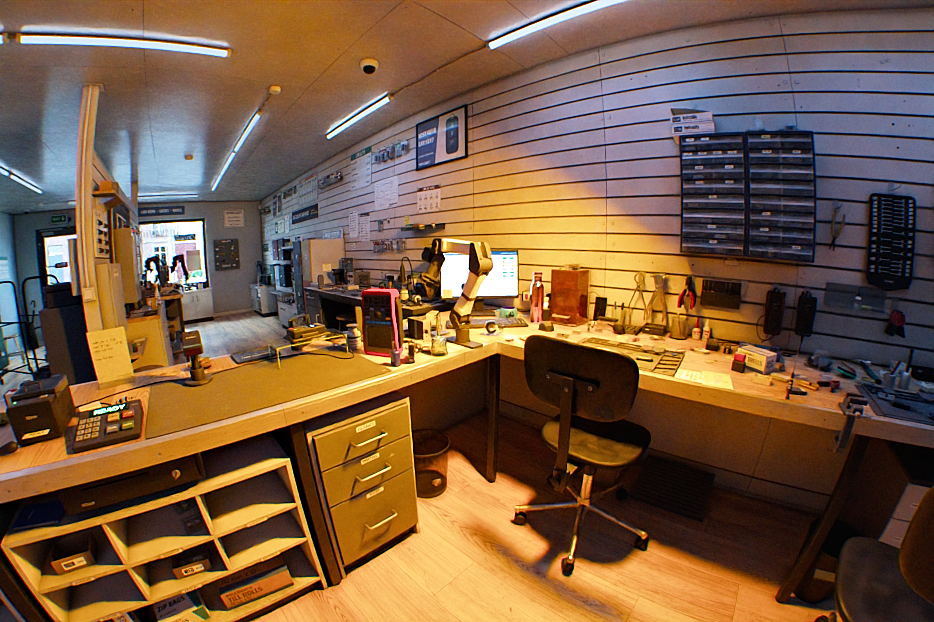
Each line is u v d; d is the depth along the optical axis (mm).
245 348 4094
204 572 718
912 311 725
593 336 1575
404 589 1049
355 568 1130
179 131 2259
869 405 604
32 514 395
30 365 2660
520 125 2033
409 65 1862
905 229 707
